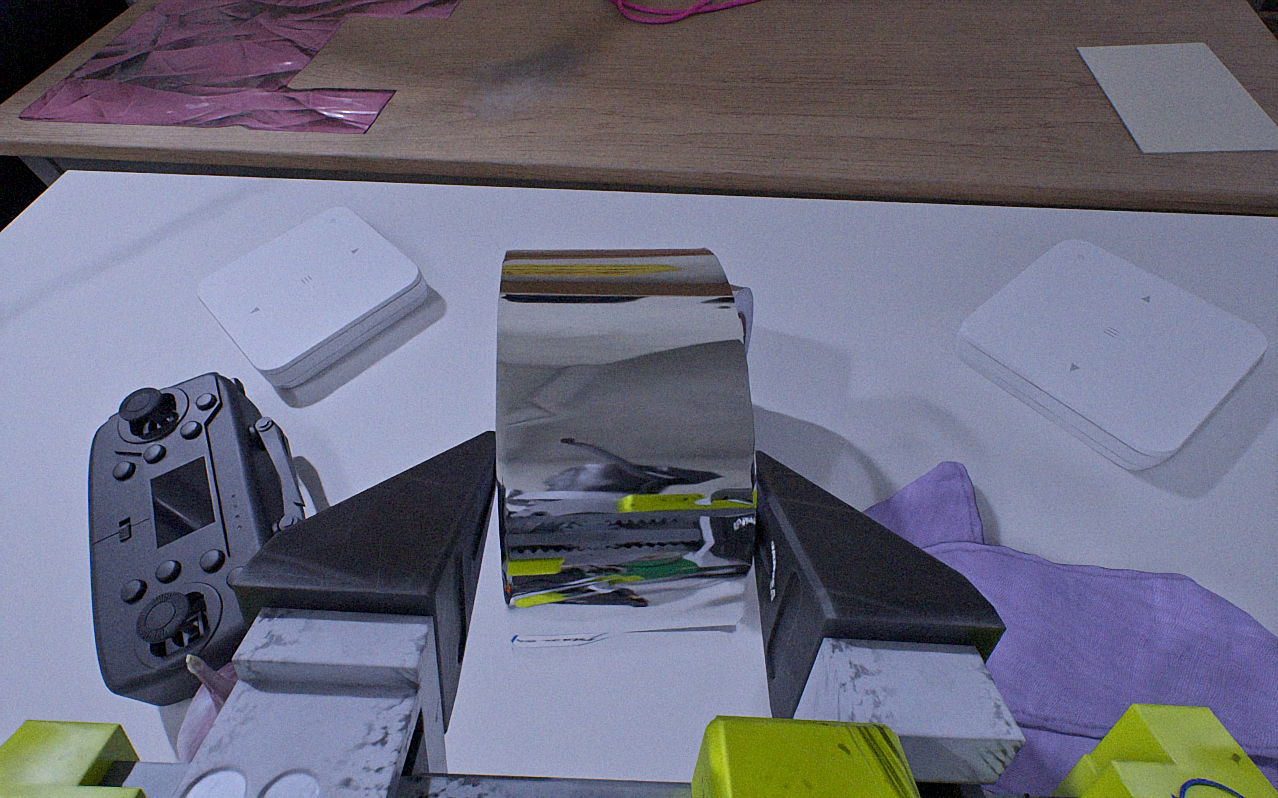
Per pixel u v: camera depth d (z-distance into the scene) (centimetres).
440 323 40.1
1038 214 41.8
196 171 61.7
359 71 62.0
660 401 12.6
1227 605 26.0
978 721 8.3
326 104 58.7
